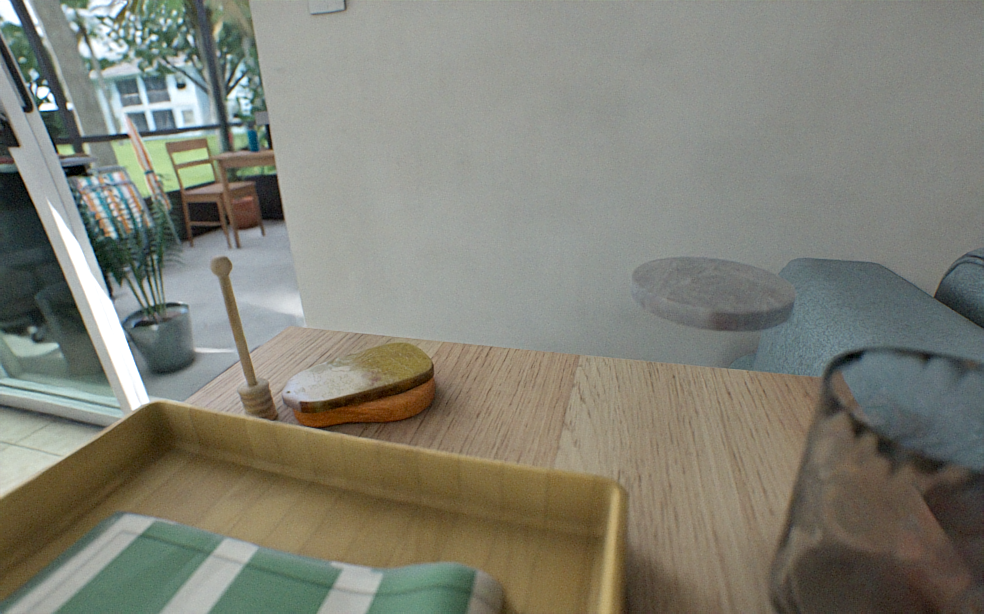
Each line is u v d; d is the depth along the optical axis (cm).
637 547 21.3
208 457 26.7
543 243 86.8
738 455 26.4
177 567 19.3
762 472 25.1
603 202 81.0
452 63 77.8
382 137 86.4
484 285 93.5
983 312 44.9
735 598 18.6
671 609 18.4
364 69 81.9
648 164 76.4
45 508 21.6
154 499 23.7
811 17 62.2
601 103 74.4
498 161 82.8
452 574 17.4
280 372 36.8
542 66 74.4
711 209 76.5
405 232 93.2
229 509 23.1
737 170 73.0
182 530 21.2
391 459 23.1
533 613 17.9
